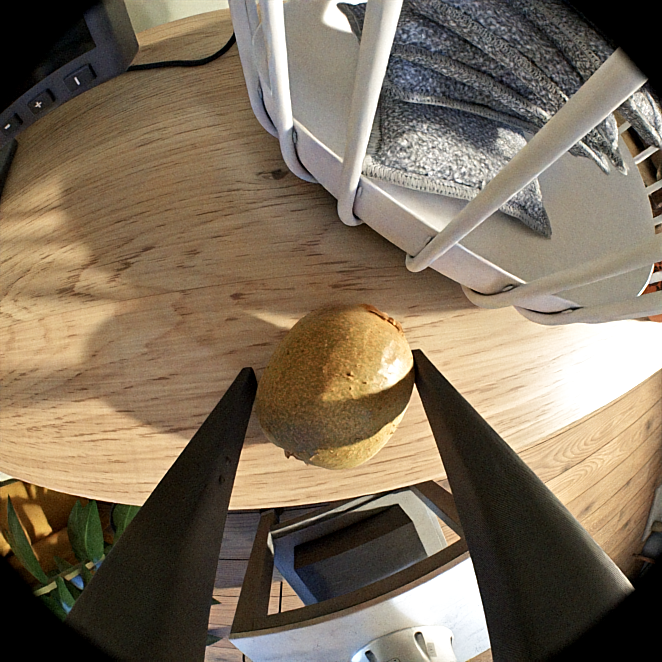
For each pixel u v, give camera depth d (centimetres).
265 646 23.1
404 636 23.9
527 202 12.4
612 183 14.0
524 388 13.2
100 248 12.2
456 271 9.2
